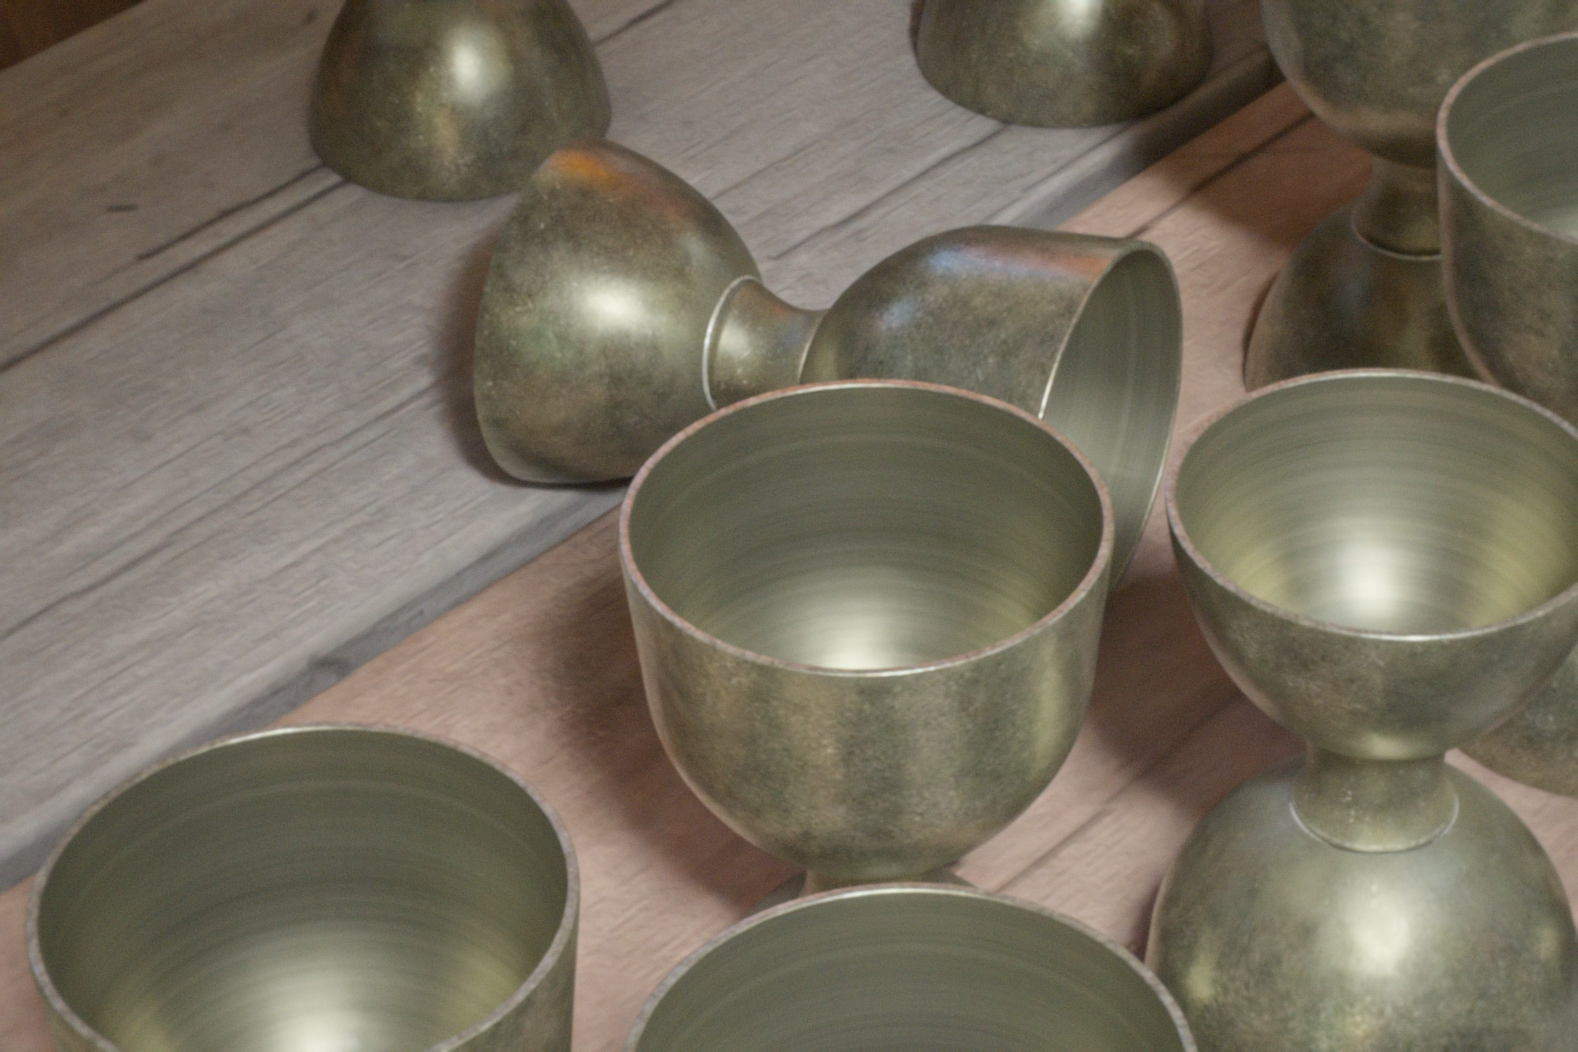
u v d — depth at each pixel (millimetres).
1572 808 538
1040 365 537
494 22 658
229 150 677
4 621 579
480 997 433
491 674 566
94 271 649
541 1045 400
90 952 418
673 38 702
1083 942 398
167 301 642
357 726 425
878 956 407
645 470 459
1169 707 557
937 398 471
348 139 665
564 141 666
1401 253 592
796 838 448
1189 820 538
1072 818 539
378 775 428
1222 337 626
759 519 477
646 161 586
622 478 609
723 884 531
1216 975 474
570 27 670
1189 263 643
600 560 586
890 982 409
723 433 469
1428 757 464
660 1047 394
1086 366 586
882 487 478
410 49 657
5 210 664
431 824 429
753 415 470
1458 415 470
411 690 564
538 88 661
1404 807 467
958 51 679
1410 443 474
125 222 661
